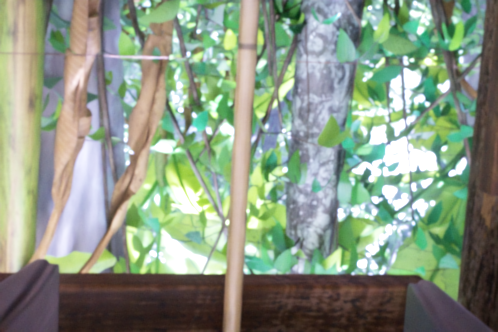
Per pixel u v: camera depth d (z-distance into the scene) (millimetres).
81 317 505
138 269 4052
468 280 691
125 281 514
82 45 2818
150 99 3565
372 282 539
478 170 679
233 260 477
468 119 11952
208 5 3188
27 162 3271
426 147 15824
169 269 8513
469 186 697
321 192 3718
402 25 3668
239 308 483
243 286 520
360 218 4248
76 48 2819
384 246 3914
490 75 626
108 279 516
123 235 3646
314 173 3697
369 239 4366
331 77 3630
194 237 3686
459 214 4192
